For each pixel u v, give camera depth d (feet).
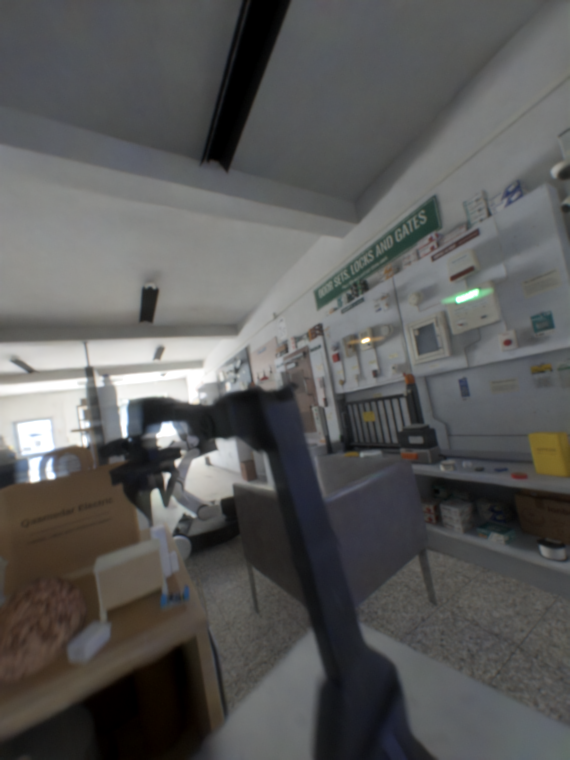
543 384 5.123
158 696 2.214
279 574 4.023
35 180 5.310
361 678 0.746
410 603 4.556
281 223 7.818
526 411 5.483
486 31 4.844
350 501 3.592
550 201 4.528
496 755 0.994
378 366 7.986
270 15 4.011
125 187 5.805
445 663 3.494
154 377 30.499
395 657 1.422
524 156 5.075
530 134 4.967
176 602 1.496
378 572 3.681
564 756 0.961
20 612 1.242
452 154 6.068
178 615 1.408
